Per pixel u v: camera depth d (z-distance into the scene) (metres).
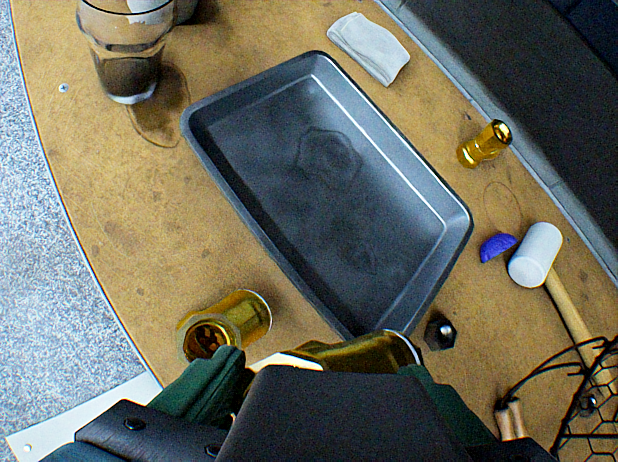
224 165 0.323
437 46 0.588
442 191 0.361
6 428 0.396
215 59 0.412
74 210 0.241
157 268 0.240
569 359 0.273
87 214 0.244
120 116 0.316
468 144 0.446
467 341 0.272
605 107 0.386
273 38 0.475
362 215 0.339
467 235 0.322
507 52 0.492
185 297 0.232
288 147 0.364
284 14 0.519
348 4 0.606
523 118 0.495
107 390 0.597
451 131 0.486
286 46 0.474
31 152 0.951
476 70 0.542
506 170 0.474
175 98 0.355
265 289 0.260
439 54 0.589
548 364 0.265
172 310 0.221
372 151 0.402
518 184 0.463
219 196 0.304
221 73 0.402
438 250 0.327
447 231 0.353
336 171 0.365
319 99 0.427
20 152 0.932
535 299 0.328
